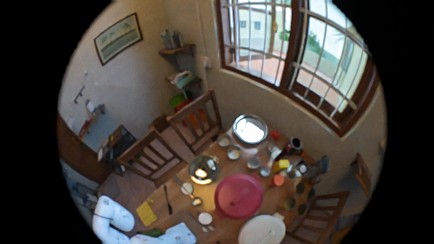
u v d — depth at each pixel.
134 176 1.239
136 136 1.459
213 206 0.470
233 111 1.091
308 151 0.601
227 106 1.117
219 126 1.098
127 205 0.903
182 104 1.477
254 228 0.299
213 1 0.347
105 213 0.066
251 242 0.251
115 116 1.000
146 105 1.355
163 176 0.856
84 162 0.577
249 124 0.745
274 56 0.477
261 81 0.645
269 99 0.654
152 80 1.214
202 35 0.647
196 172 0.520
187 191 0.506
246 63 3.263
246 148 0.665
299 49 0.354
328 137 0.411
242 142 0.693
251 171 0.574
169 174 0.869
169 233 0.279
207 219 0.408
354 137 0.234
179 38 0.672
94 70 0.424
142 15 0.467
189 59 1.050
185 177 0.577
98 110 0.639
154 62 1.073
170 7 0.532
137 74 0.989
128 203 0.930
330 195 0.349
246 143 0.663
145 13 0.472
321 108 0.439
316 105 0.455
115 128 1.067
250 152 0.646
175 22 0.705
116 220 0.085
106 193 0.902
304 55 0.362
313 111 0.460
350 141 0.267
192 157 1.435
